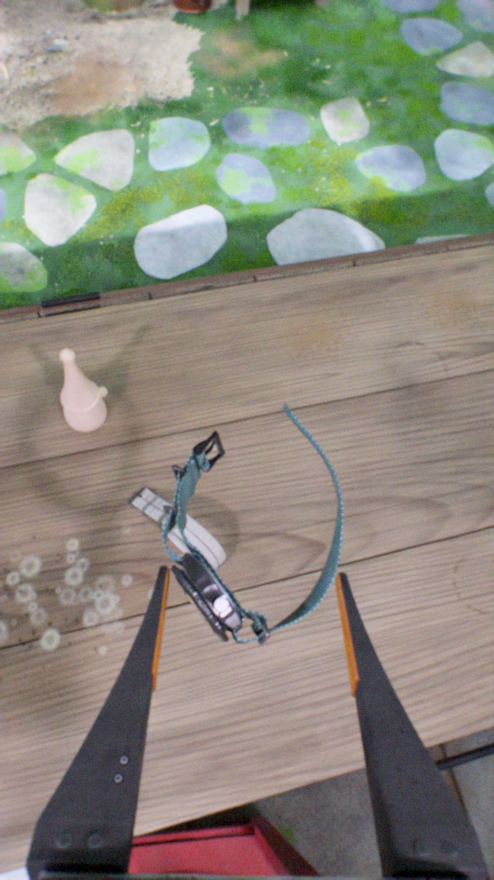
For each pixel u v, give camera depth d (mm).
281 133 2078
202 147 2023
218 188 1953
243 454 658
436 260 790
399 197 1994
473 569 624
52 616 575
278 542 620
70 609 579
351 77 2230
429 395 705
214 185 1957
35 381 676
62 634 570
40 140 1986
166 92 2128
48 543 603
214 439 309
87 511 620
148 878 177
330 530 630
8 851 496
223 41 2261
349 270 773
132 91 2113
